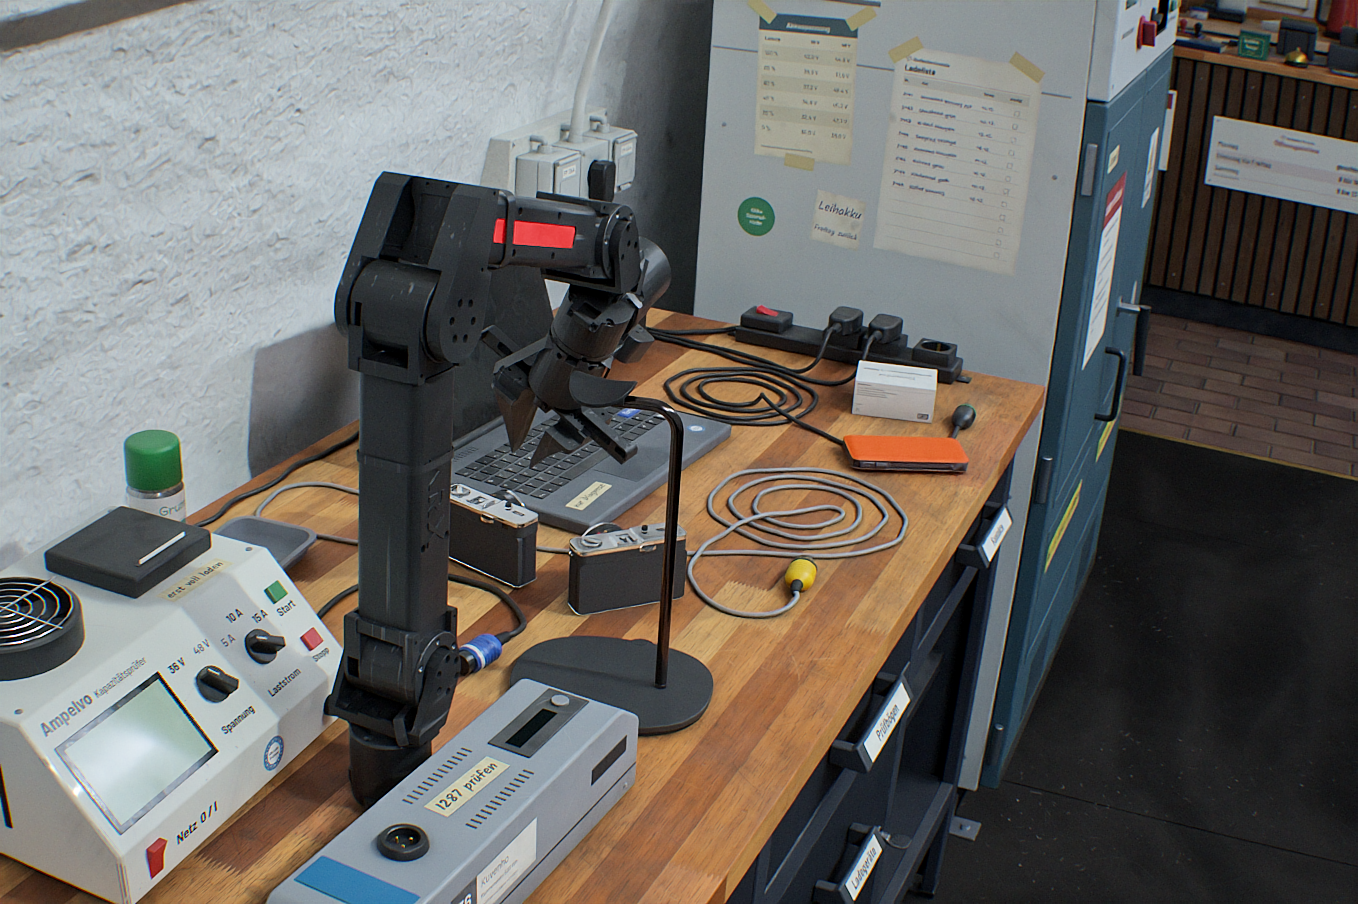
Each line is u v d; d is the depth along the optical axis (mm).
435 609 1096
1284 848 2451
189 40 1342
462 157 1951
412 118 1795
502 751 1048
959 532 1640
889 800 1761
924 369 1943
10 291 1284
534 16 1960
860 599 1465
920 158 2133
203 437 1653
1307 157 4863
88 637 1057
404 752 1098
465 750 1046
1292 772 2668
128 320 1463
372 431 1041
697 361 2057
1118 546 3536
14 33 1147
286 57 1496
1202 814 2546
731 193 2273
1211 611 3250
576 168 2049
